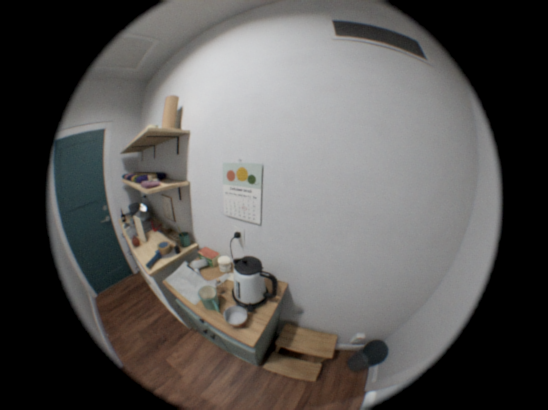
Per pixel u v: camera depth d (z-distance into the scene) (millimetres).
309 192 547
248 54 466
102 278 647
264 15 329
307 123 482
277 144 548
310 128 483
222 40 475
